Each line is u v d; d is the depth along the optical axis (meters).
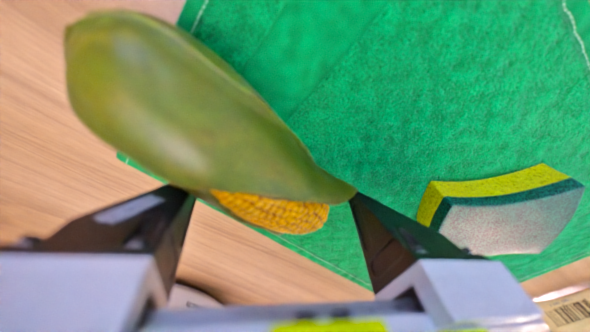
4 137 0.145
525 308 0.078
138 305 0.056
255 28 0.108
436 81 0.123
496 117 0.135
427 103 0.130
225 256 0.218
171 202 0.091
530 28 0.109
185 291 0.229
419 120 0.136
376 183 0.163
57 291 0.051
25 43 0.115
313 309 0.075
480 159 0.152
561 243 0.204
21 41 0.114
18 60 0.119
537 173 0.149
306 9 0.104
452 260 0.089
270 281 0.245
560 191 0.134
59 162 0.156
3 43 0.115
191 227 0.195
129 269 0.058
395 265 0.096
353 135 0.141
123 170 0.160
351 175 0.159
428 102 0.129
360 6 0.104
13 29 0.111
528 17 0.107
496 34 0.111
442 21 0.107
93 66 0.067
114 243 0.065
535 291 0.261
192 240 0.204
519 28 0.109
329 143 0.144
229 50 0.114
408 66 0.119
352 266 0.222
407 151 0.148
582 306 0.242
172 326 0.063
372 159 0.151
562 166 0.156
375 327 0.051
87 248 0.062
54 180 0.165
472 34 0.110
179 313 0.065
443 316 0.072
